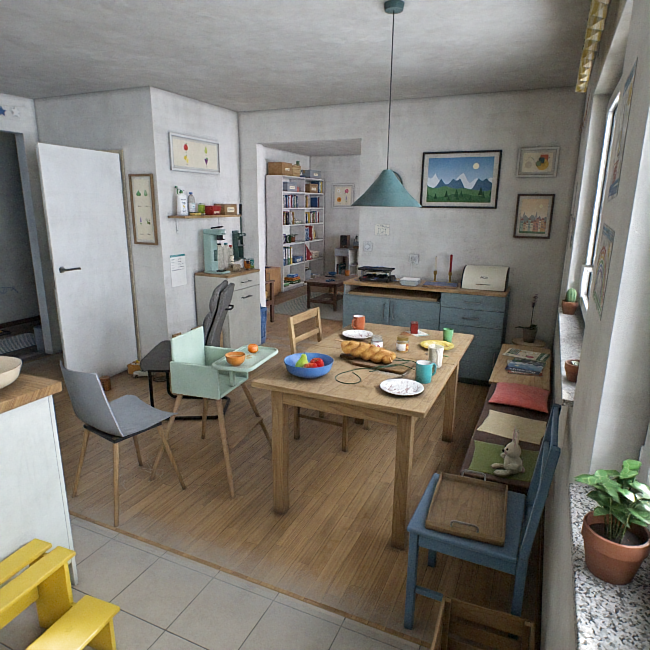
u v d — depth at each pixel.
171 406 3.915
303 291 9.077
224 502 2.669
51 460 1.905
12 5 2.439
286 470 2.536
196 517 2.540
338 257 9.957
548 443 1.845
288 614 1.947
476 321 4.258
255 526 2.474
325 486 2.830
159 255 4.488
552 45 2.966
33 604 1.983
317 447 3.281
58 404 3.932
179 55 3.244
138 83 4.024
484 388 4.366
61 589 1.774
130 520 2.511
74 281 4.035
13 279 6.332
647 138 0.874
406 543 2.349
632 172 0.966
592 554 0.785
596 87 2.640
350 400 2.166
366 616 1.941
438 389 2.291
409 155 4.626
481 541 1.697
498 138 4.281
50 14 2.552
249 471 2.980
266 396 4.137
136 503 2.653
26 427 1.794
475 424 3.648
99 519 2.516
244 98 4.562
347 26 2.682
